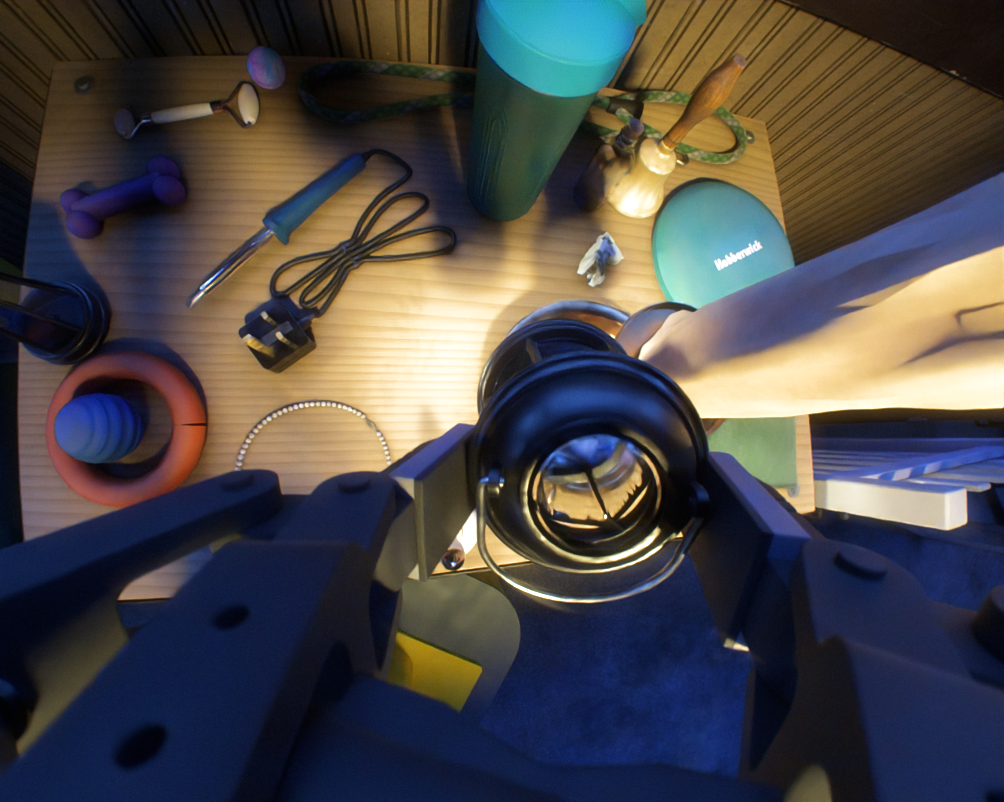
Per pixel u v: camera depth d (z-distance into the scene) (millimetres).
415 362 337
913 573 1345
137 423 265
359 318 329
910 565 1342
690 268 376
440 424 338
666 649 1091
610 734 1040
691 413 69
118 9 286
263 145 318
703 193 386
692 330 157
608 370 66
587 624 1043
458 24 358
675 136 311
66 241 279
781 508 51
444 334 344
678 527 71
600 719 1036
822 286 97
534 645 1009
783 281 112
